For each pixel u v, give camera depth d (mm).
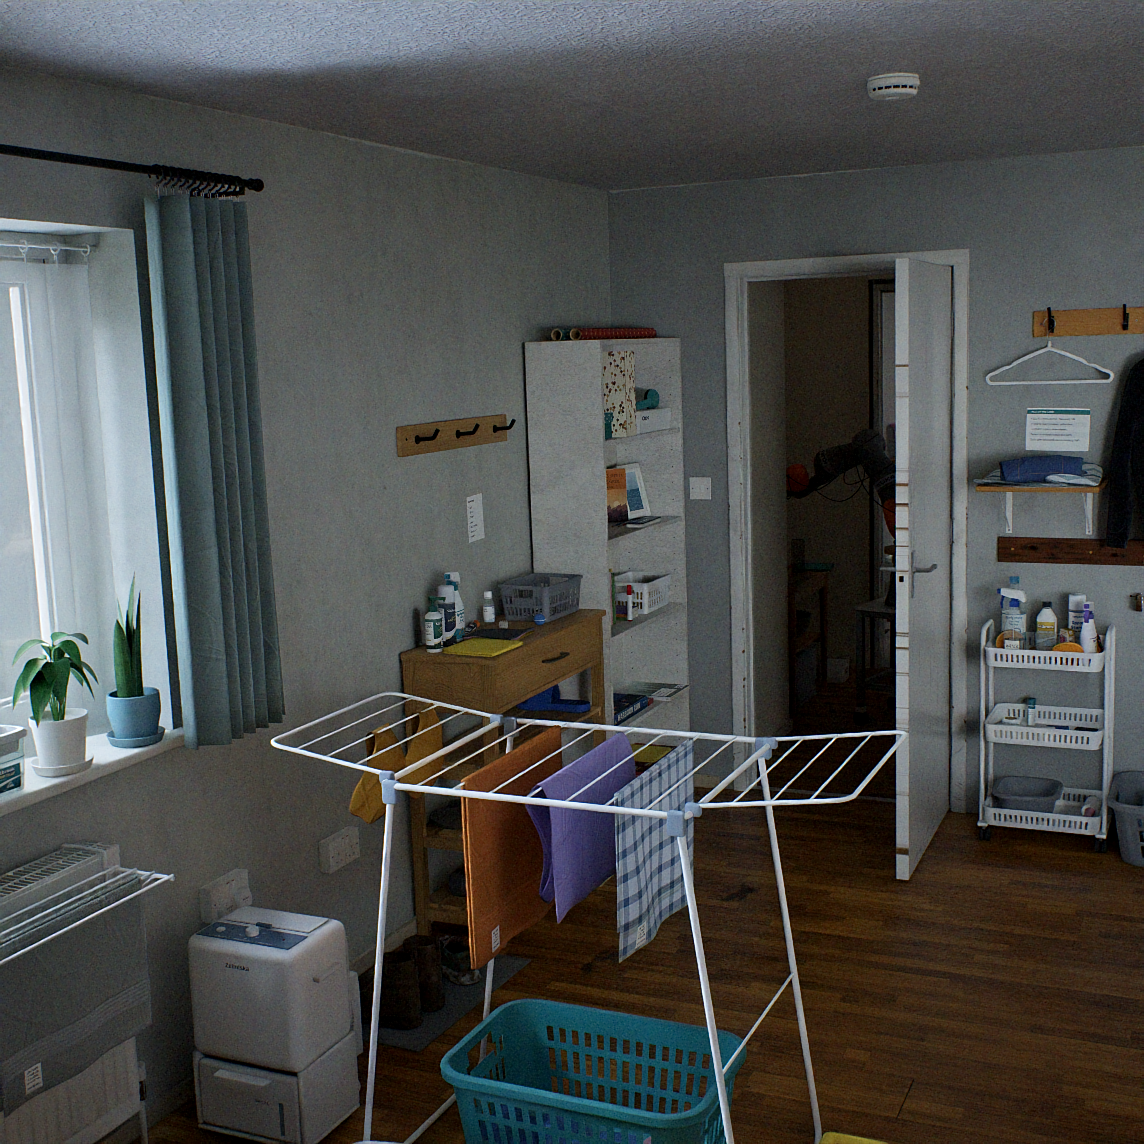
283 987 3158
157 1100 3420
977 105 3862
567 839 2915
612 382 5143
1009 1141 3211
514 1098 2993
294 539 3853
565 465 5003
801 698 7094
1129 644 5096
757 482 6110
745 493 5624
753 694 5759
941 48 3076
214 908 3542
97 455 3406
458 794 2848
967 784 5409
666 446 5643
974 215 5093
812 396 7760
